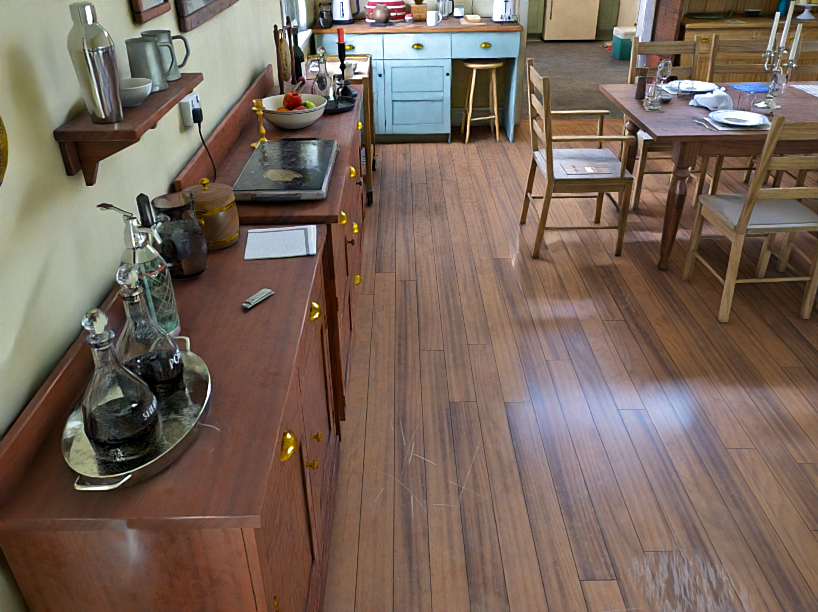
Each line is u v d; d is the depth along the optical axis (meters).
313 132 2.805
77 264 1.450
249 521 1.075
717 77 5.431
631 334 3.120
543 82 3.328
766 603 1.920
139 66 1.594
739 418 2.605
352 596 1.956
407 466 2.406
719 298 3.392
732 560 2.046
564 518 2.194
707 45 5.301
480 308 3.338
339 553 2.086
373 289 3.516
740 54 5.337
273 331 1.533
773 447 2.465
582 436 2.529
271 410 1.293
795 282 3.523
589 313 3.284
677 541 2.109
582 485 2.317
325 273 2.171
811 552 2.067
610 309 3.314
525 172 5.012
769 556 2.057
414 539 2.129
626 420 2.604
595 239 4.003
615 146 5.517
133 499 1.102
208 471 1.155
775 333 3.112
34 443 1.189
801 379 2.812
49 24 1.350
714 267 3.679
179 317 1.590
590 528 2.157
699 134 3.188
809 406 2.662
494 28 5.145
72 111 1.439
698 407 2.665
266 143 2.541
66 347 1.398
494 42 5.219
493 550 2.089
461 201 4.540
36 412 1.197
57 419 1.268
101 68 1.331
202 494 1.110
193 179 2.138
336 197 2.177
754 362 2.919
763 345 3.030
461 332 3.153
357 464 2.417
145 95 1.505
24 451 1.157
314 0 5.565
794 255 3.790
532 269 3.685
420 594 1.959
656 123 3.355
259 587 1.181
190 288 1.711
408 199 4.583
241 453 1.192
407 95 5.413
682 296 3.414
